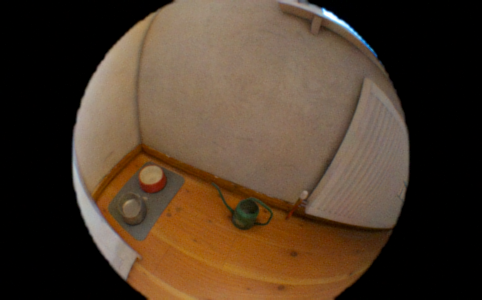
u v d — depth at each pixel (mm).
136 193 663
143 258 419
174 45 484
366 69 304
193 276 438
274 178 707
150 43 486
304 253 588
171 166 876
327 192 535
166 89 623
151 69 578
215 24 400
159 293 293
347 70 356
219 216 698
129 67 513
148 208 624
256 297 394
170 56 521
